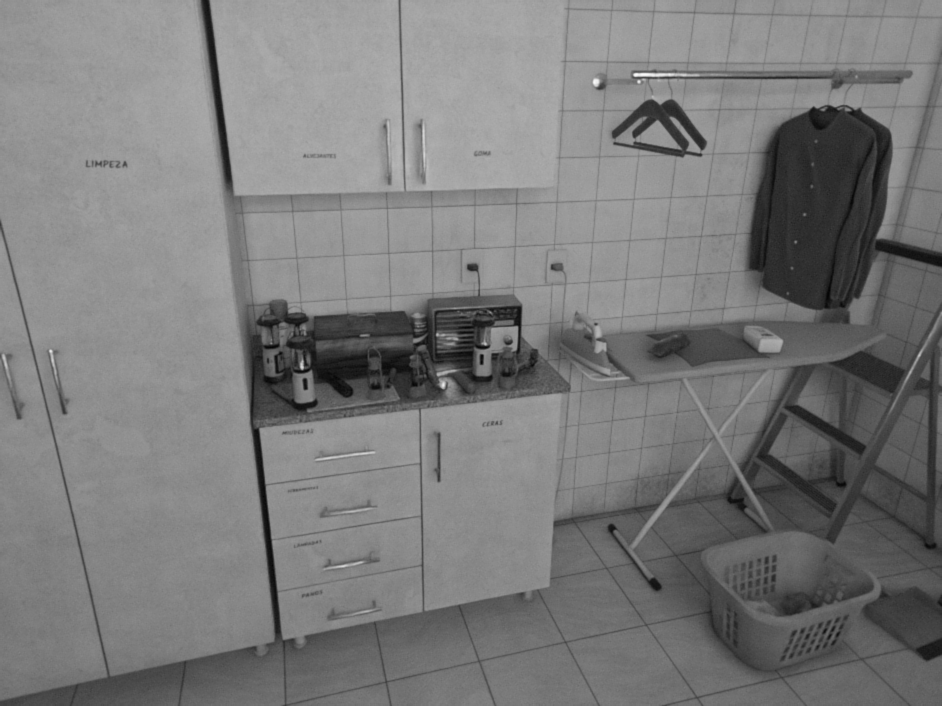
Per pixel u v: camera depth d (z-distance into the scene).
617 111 2.327
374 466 2.010
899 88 2.601
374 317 2.166
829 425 2.735
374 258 2.276
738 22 2.335
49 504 1.785
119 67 1.487
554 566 2.628
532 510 2.233
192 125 1.563
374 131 1.817
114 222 1.590
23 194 1.523
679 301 2.673
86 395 1.712
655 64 2.306
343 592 2.140
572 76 2.243
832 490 3.155
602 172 2.391
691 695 2.093
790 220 2.413
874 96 2.584
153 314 1.686
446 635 2.297
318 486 1.982
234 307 1.733
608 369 2.178
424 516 2.123
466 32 1.794
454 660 2.200
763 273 2.735
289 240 2.179
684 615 2.400
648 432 2.865
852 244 2.173
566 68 2.228
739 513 2.972
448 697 2.071
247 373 1.935
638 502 2.990
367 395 1.958
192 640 2.050
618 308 2.608
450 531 2.171
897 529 2.891
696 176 2.498
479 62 1.829
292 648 2.242
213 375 1.781
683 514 2.957
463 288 2.402
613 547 2.740
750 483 3.024
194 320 1.717
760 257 2.582
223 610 2.043
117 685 2.112
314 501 1.996
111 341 1.682
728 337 2.483
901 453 2.906
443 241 2.321
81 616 1.923
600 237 2.479
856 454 2.533
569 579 2.561
